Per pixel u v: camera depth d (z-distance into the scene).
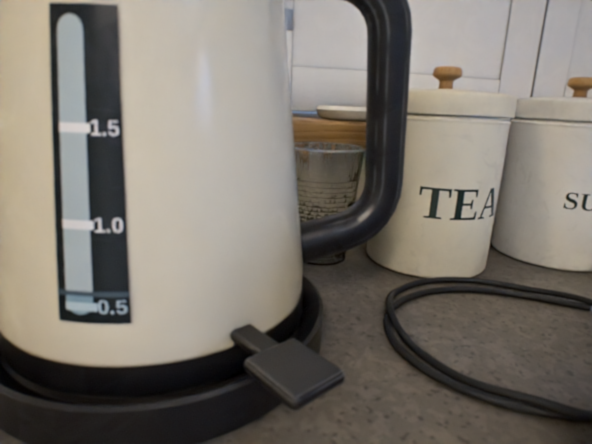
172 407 0.152
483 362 0.224
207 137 0.152
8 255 0.158
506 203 0.388
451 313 0.276
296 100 0.485
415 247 0.326
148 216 0.148
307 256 0.233
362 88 0.497
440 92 0.291
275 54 0.175
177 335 0.159
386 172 0.229
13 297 0.160
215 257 0.161
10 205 0.153
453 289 0.306
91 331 0.152
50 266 0.150
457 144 0.299
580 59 0.548
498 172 0.320
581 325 0.267
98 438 0.150
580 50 0.545
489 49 0.518
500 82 0.531
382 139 0.225
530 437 0.172
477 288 0.307
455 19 0.499
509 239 0.385
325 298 0.291
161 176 0.147
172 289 0.155
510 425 0.179
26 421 0.153
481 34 0.511
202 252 0.158
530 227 0.366
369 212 0.235
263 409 0.176
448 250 0.321
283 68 0.185
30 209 0.149
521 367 0.220
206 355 0.166
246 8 0.157
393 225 0.335
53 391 0.166
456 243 0.320
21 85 0.142
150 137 0.144
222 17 0.150
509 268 0.360
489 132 0.301
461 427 0.177
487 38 0.514
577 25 0.534
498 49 0.521
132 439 0.152
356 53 0.487
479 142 0.300
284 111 0.186
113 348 0.154
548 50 0.532
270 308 0.185
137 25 0.137
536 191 0.358
